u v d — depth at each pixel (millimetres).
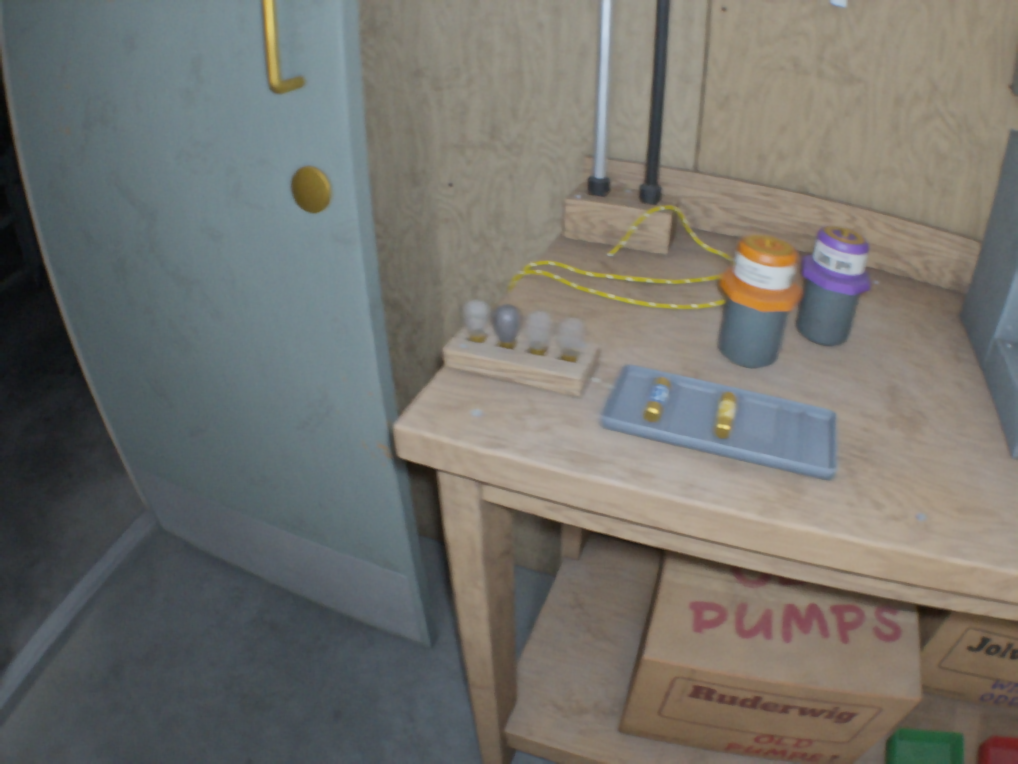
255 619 1349
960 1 558
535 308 687
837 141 747
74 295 1061
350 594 1287
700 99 787
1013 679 842
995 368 567
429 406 549
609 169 876
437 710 1200
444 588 1458
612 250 791
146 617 1310
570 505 560
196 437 1158
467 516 612
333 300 823
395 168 1013
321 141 686
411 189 1027
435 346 1207
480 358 573
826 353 628
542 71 837
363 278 785
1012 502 446
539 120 885
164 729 1079
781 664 772
